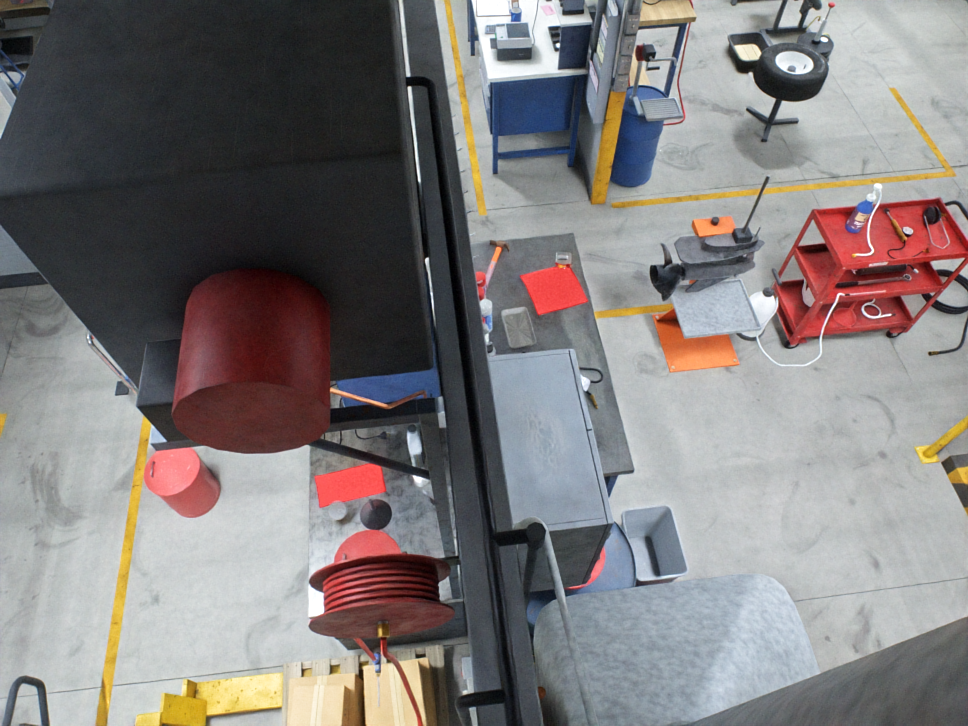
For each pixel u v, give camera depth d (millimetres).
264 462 4162
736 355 4508
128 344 1334
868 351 4506
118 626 3662
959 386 4352
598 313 4710
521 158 5551
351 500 3075
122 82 1137
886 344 4532
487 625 1315
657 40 6378
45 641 3626
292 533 3922
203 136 1059
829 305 4465
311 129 1062
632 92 4826
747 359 4490
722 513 3937
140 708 3446
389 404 1396
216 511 4000
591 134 5033
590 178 5207
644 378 4428
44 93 1126
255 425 1188
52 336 4694
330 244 1167
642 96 4939
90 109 1100
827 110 5807
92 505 4033
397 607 1565
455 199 1925
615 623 1641
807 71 5176
